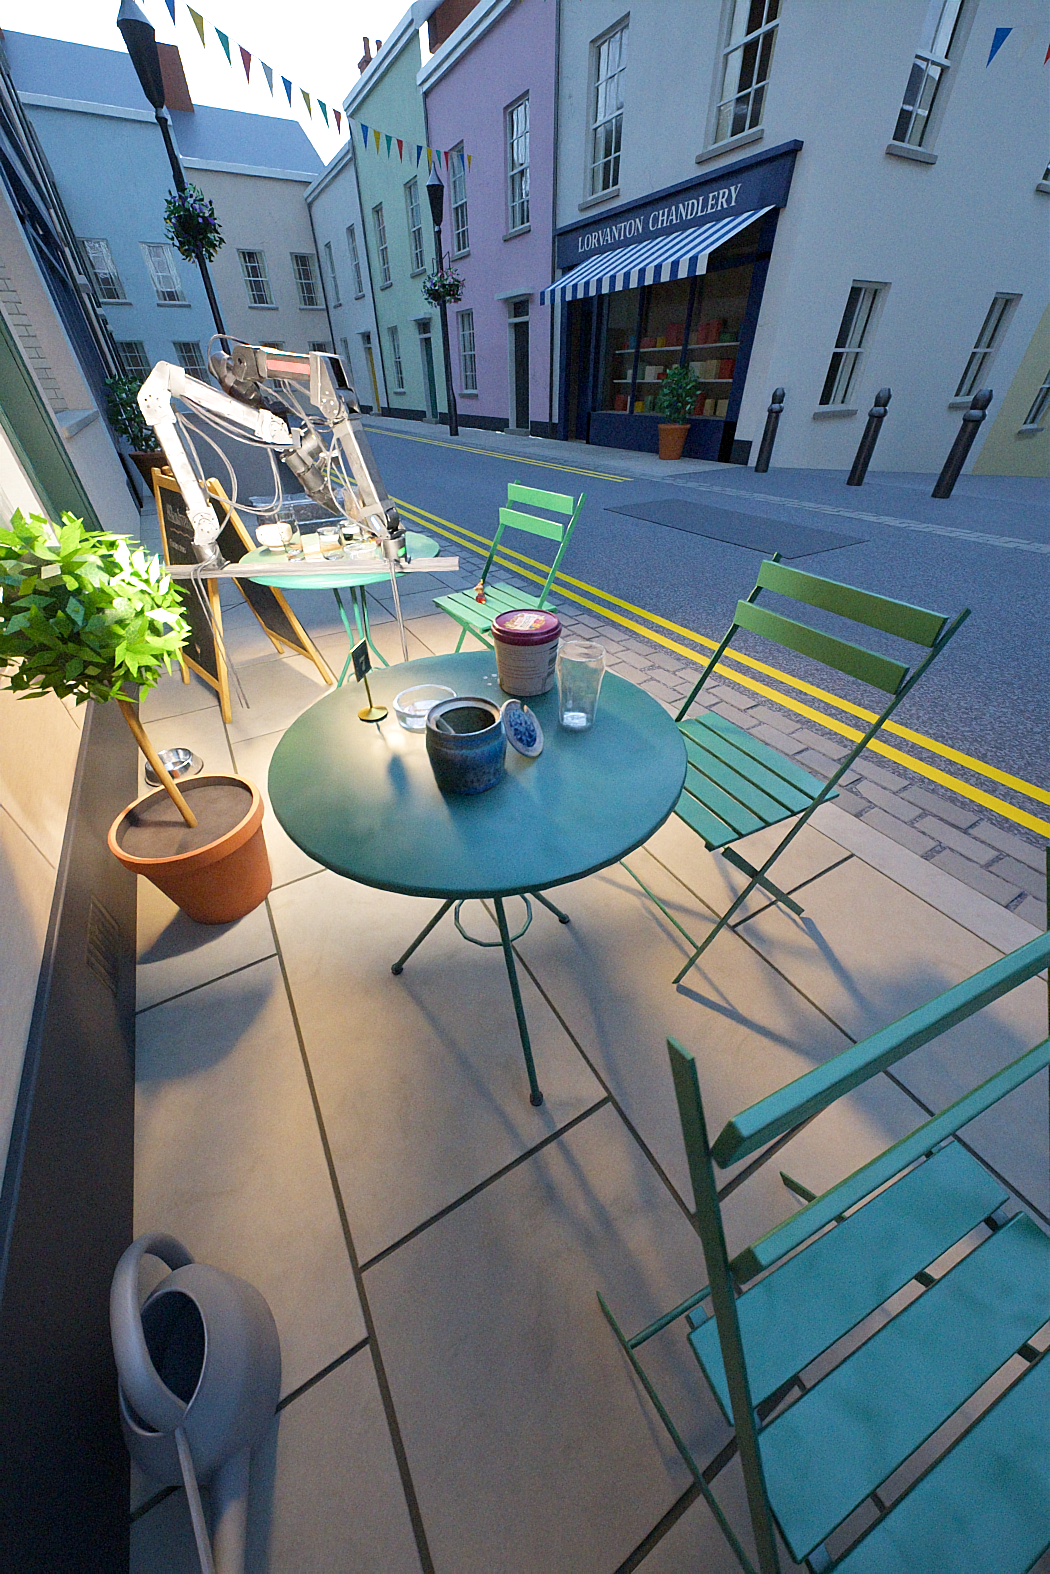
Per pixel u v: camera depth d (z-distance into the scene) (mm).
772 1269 825
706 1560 624
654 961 1260
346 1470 679
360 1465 682
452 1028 1138
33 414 2536
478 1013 1164
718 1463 681
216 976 1247
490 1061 1082
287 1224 878
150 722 2194
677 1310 739
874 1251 508
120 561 902
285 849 1582
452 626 2979
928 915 1352
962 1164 562
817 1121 987
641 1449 689
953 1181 550
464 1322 785
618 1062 1076
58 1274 679
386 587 3555
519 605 1958
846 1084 314
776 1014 1150
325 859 580
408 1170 936
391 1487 668
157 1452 584
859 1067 304
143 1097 1038
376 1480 672
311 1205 898
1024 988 1189
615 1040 1112
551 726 789
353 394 1251
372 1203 899
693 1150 325
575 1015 1157
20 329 4549
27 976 865
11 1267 613
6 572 828
